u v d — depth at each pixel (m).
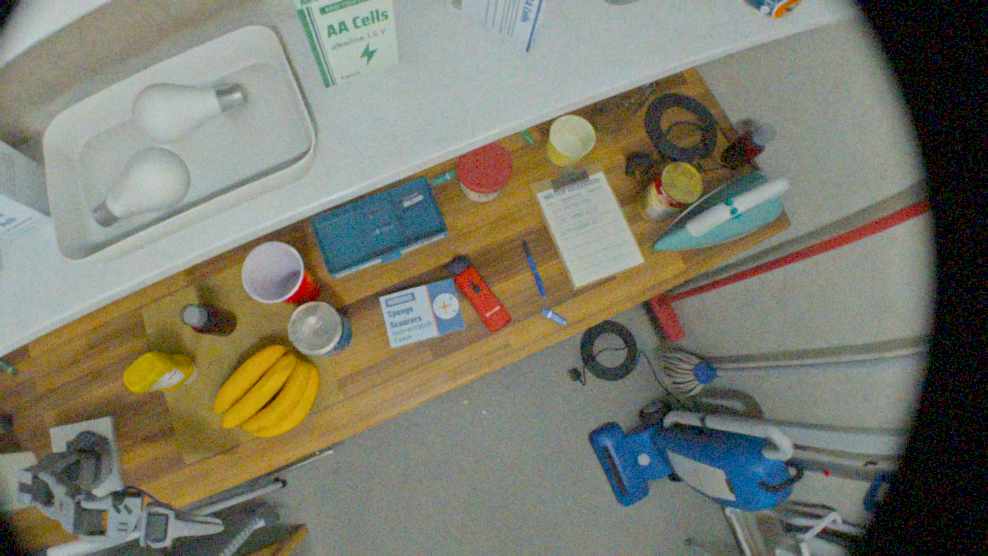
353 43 0.388
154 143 0.416
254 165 0.410
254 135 0.418
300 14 0.336
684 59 0.444
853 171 0.683
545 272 0.838
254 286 0.694
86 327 0.810
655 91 0.929
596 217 0.859
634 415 1.639
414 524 1.552
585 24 0.452
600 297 0.828
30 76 0.358
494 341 0.809
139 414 0.775
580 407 1.646
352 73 0.425
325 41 0.373
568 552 1.529
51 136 0.386
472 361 0.801
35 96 0.382
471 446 1.614
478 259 0.843
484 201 0.870
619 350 1.694
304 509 1.561
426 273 0.837
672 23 0.455
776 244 0.928
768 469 0.977
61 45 0.350
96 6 0.121
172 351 0.801
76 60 0.374
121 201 0.365
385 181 0.422
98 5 0.121
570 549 1.531
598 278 0.832
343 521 1.553
